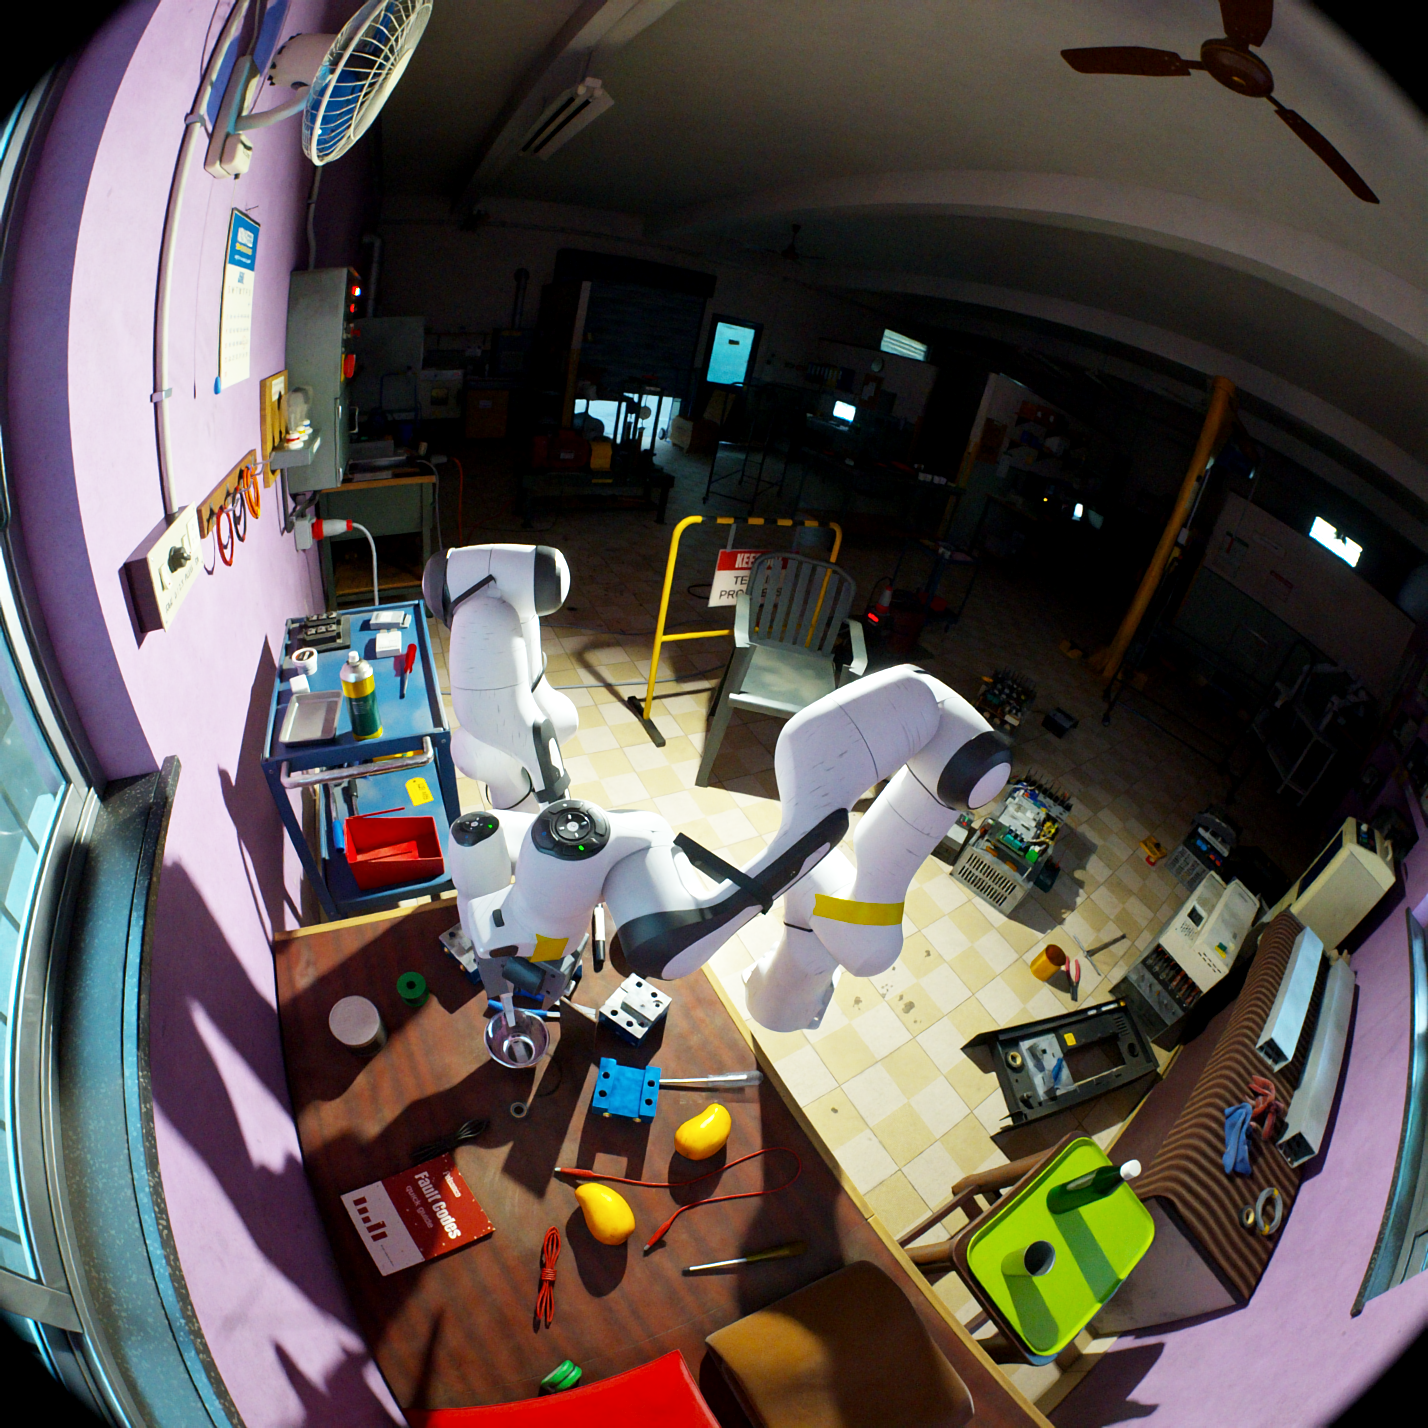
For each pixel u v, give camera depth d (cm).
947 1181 116.0
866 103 189.2
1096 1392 44.1
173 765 55.7
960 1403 36.2
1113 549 861.5
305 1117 63.9
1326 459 372.7
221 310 64.9
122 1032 28.8
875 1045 150.6
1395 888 115.6
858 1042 150.8
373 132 181.4
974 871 205.0
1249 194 99.2
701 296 698.4
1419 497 190.8
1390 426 182.2
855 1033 153.2
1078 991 173.2
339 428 158.0
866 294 813.3
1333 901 131.4
